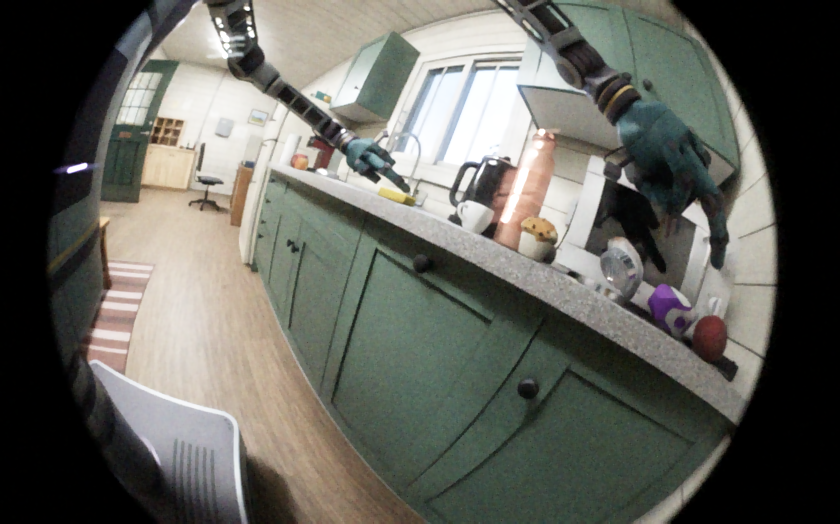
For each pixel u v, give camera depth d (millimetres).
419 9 1103
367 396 550
